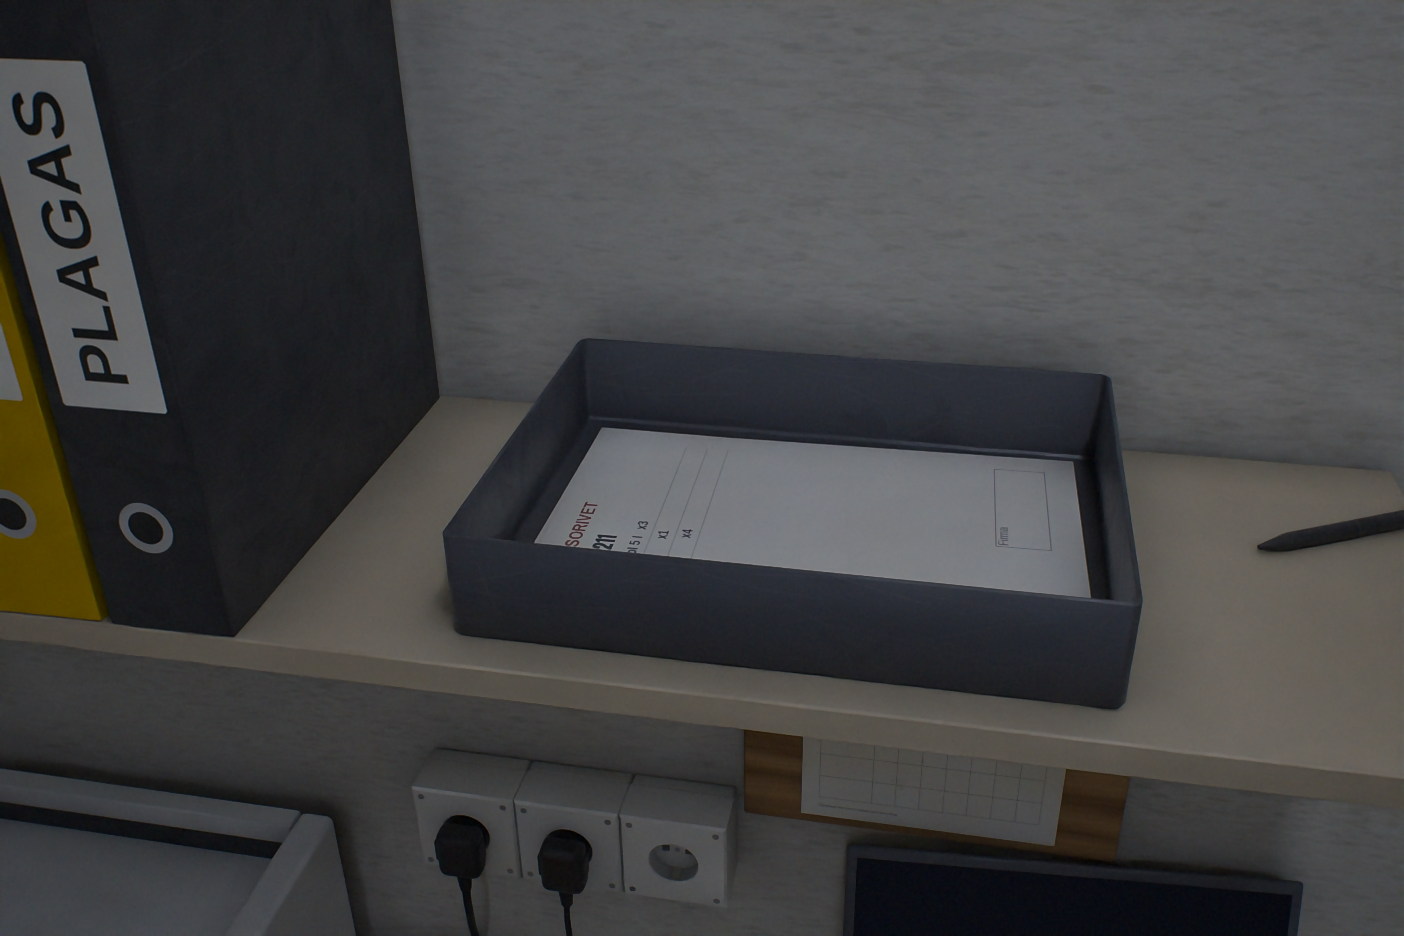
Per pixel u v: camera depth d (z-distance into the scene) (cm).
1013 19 73.6
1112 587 67.8
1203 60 72.7
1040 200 78.1
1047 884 98.6
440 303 89.4
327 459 75.9
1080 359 82.3
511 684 65.3
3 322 60.9
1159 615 68.3
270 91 66.4
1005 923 99.6
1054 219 78.5
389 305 82.3
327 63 71.9
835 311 84.0
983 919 99.8
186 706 113.0
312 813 116.4
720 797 103.8
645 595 63.8
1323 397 80.4
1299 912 96.7
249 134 64.9
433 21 80.2
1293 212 75.6
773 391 84.3
